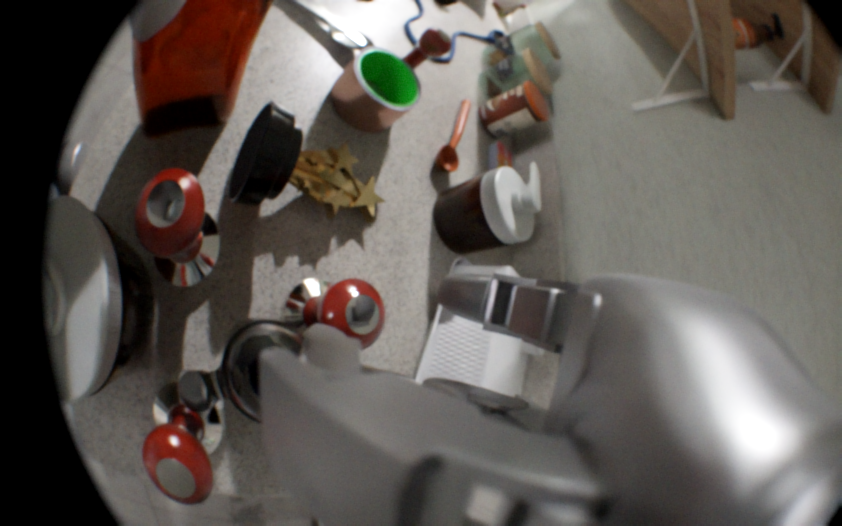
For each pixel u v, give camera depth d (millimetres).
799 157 163
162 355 89
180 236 67
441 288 136
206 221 119
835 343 97
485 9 601
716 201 277
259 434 138
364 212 238
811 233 153
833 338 102
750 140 236
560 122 509
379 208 264
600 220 403
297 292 177
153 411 70
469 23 489
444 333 279
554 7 673
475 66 469
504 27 698
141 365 72
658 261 326
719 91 239
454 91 395
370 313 143
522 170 513
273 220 176
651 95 377
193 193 71
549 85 442
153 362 81
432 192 330
